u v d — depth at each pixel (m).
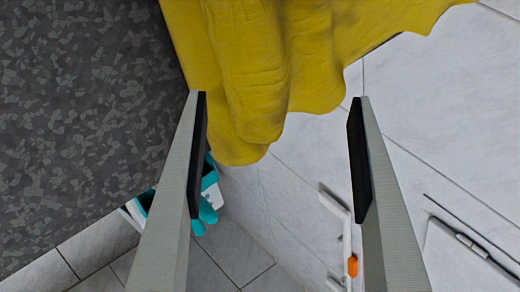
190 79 0.295
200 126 0.132
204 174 1.236
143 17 0.274
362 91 0.690
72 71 0.264
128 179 0.326
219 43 0.257
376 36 0.391
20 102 0.254
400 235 0.111
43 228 0.303
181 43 0.276
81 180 0.303
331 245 1.059
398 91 0.625
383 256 0.108
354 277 1.003
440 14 0.419
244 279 1.420
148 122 0.313
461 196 0.625
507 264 0.604
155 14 0.278
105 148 0.303
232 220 1.574
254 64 0.266
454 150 0.593
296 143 0.941
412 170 0.687
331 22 0.321
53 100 0.266
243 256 1.475
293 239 1.232
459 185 0.619
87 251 1.441
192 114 0.133
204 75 0.288
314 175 0.950
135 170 0.326
